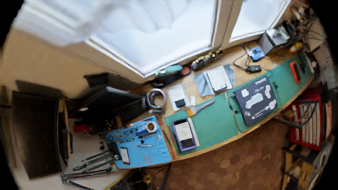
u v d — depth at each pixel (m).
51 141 0.311
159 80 0.678
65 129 0.375
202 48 0.584
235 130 0.599
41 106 0.254
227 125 0.619
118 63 0.428
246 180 1.050
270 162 0.961
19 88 0.133
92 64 0.368
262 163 1.015
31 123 0.191
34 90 0.238
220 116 0.638
